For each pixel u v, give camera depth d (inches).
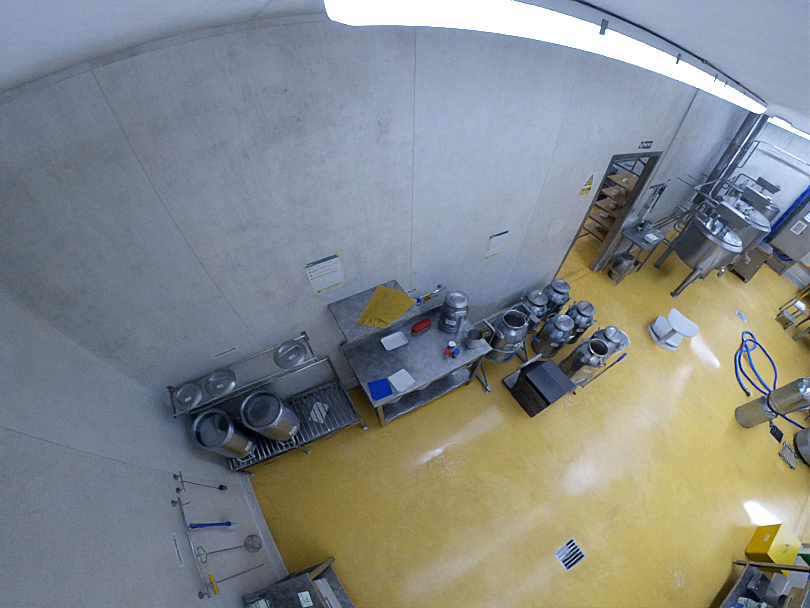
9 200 23.61
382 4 10.67
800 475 80.90
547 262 128.90
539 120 62.66
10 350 29.14
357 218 62.82
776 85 18.78
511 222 91.46
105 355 51.55
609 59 53.85
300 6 21.34
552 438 109.51
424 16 12.18
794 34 6.19
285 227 55.56
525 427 113.20
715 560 67.62
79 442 36.43
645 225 146.11
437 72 43.73
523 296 135.07
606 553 77.86
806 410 101.07
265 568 68.69
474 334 97.53
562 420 114.29
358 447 108.74
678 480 91.79
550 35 15.67
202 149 36.50
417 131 52.42
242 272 57.99
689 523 79.42
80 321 42.93
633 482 94.25
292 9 22.53
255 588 57.39
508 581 75.39
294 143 43.56
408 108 47.60
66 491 28.70
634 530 81.81
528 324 118.10
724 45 12.83
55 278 34.96
